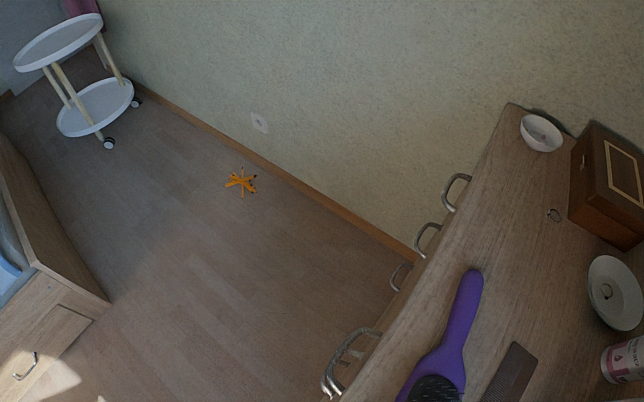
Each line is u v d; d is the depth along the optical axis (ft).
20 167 4.290
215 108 4.639
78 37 3.889
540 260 1.112
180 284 3.770
